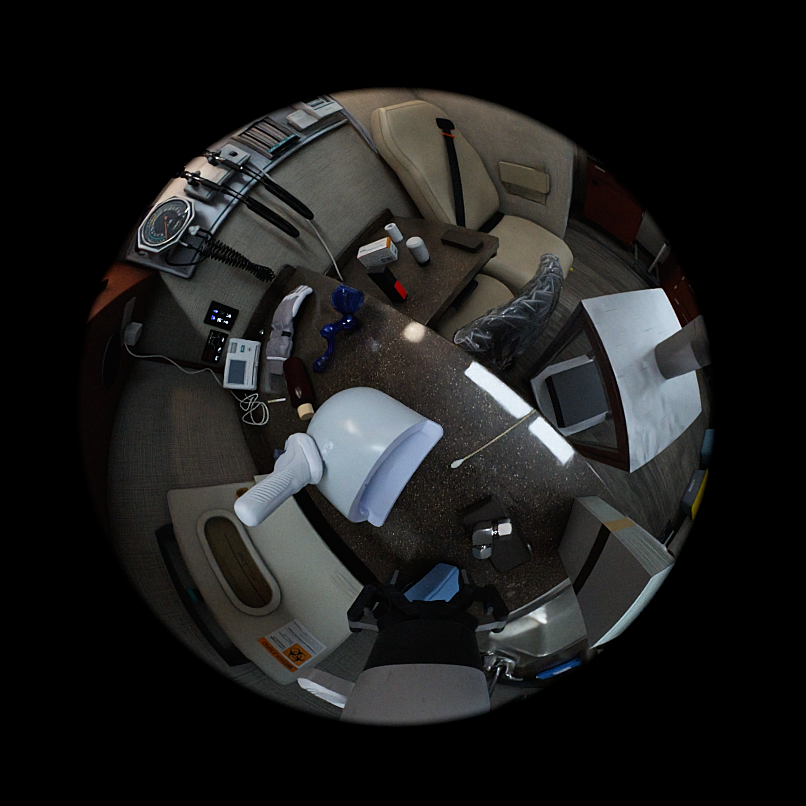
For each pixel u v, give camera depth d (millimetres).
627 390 192
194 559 98
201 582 80
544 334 926
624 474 577
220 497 212
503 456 245
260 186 207
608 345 216
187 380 407
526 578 191
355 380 367
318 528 391
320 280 464
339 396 297
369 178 392
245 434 476
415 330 320
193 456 290
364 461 236
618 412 218
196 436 333
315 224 463
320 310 441
